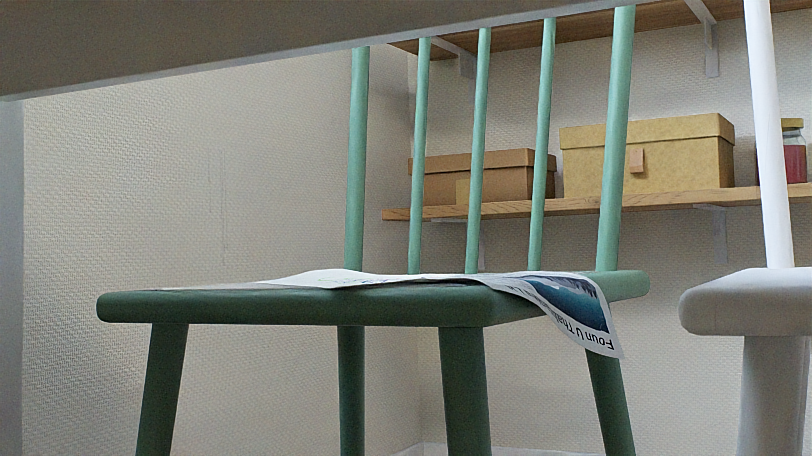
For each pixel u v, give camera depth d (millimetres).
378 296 665
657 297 1804
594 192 1629
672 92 1795
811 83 1681
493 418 1959
